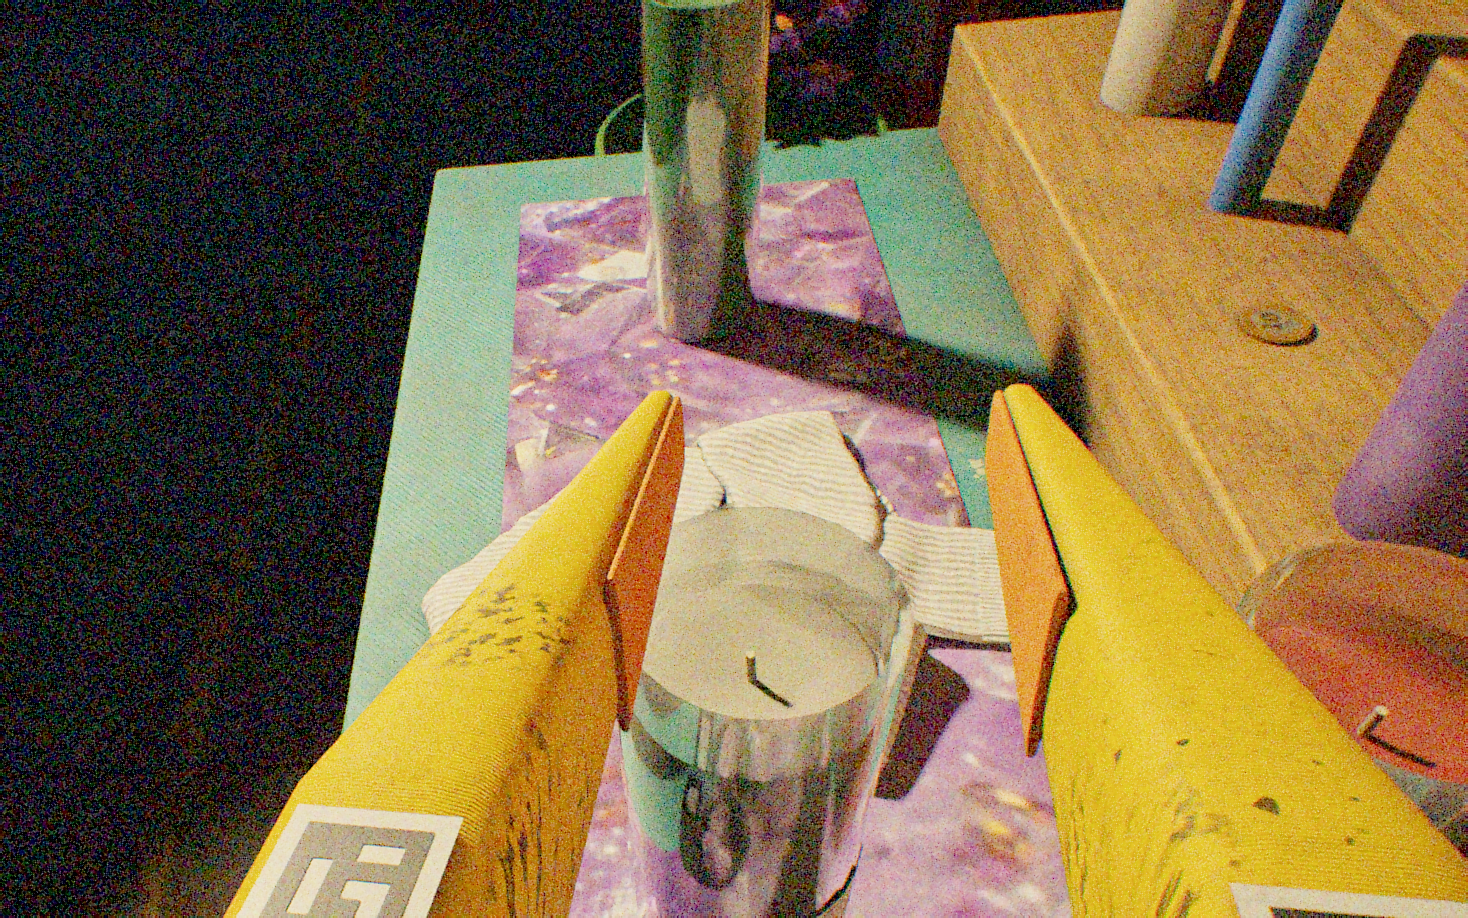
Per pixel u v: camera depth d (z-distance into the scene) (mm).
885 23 1190
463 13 2979
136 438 1885
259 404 1915
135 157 2597
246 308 2121
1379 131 485
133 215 2410
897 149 739
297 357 1995
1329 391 441
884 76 1222
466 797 80
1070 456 119
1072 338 537
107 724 1479
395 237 2241
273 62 2887
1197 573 97
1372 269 491
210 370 1996
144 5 3255
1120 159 572
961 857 399
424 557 528
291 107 2695
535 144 2447
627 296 653
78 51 3068
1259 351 462
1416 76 461
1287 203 531
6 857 1357
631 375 603
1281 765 74
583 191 742
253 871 78
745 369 597
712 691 241
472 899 75
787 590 256
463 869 76
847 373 586
